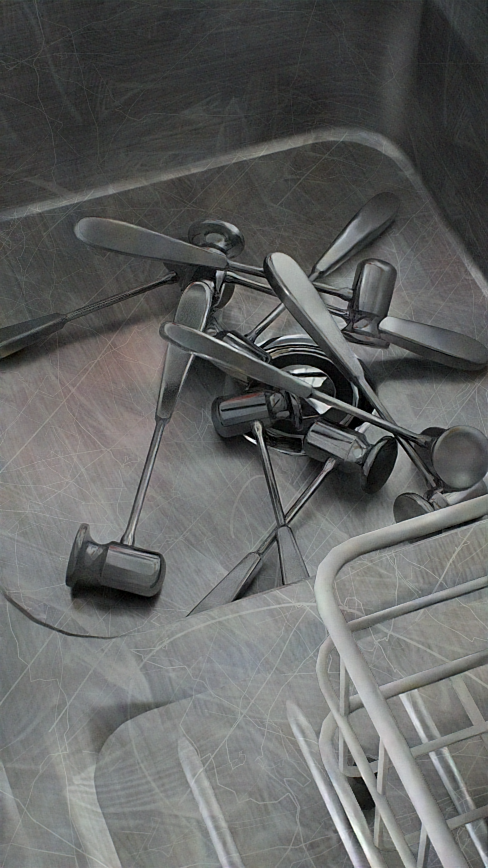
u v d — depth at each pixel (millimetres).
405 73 1022
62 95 971
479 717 597
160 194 1033
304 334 962
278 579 855
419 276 994
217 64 998
